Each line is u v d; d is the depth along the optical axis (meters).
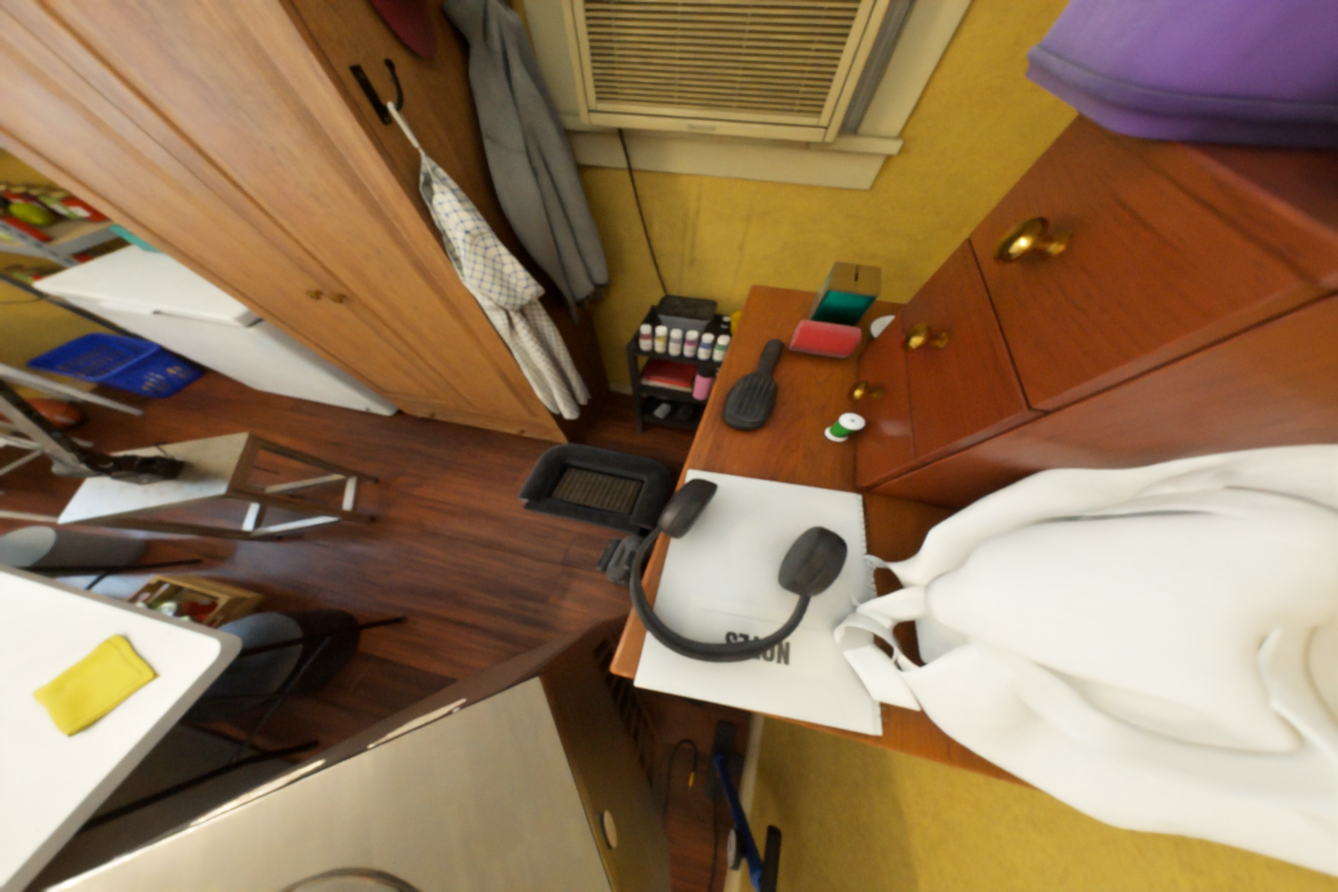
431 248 0.708
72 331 1.938
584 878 0.363
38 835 0.554
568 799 0.397
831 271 0.530
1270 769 0.146
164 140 0.609
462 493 1.670
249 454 1.146
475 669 1.257
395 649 1.292
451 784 0.403
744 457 0.421
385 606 1.378
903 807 0.530
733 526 0.361
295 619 1.151
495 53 0.616
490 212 0.790
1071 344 0.195
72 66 0.524
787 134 0.693
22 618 0.734
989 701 0.226
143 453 1.115
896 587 0.335
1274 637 0.160
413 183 0.609
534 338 0.947
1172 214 0.167
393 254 0.750
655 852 0.586
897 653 0.280
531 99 0.666
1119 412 0.193
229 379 2.106
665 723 1.172
